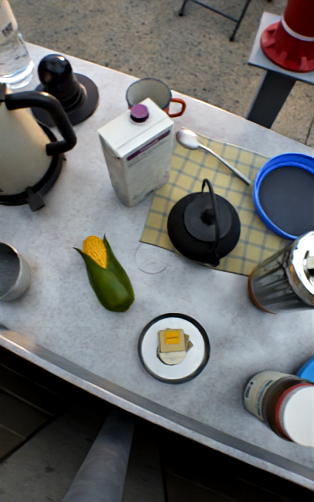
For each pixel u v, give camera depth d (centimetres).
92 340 55.4
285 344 55.4
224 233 52.6
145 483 64.5
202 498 69.0
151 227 60.0
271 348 55.3
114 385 51.6
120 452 43.0
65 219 60.4
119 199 61.3
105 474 34.0
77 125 65.2
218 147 64.0
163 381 51.9
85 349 55.0
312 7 74.1
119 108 66.2
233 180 62.4
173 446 100.3
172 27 185.5
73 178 62.3
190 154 63.6
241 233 59.9
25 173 54.1
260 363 54.7
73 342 55.3
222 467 98.6
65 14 187.9
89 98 66.0
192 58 179.6
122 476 37.4
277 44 87.9
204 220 52.4
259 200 61.1
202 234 52.5
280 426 38.3
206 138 64.5
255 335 55.8
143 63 178.3
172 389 53.6
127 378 54.0
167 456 88.6
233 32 180.0
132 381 53.9
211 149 63.9
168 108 58.9
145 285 57.7
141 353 54.1
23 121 47.9
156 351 54.8
